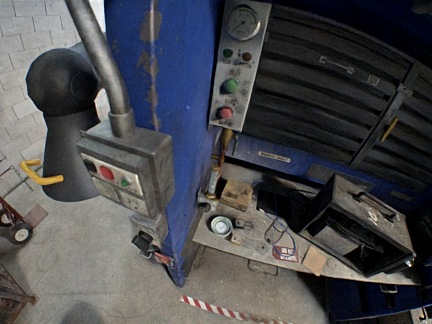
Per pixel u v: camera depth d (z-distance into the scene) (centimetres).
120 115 13.7
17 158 145.1
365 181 66.0
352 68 43.4
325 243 61.1
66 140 29.8
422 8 11.3
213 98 34.5
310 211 67.0
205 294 110.8
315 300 107.1
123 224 148.3
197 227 65.3
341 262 56.3
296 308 103.0
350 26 35.0
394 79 40.3
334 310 93.3
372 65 40.1
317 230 64.2
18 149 144.4
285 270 130.1
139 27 10.8
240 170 98.5
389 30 29.9
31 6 96.0
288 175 100.3
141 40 11.5
